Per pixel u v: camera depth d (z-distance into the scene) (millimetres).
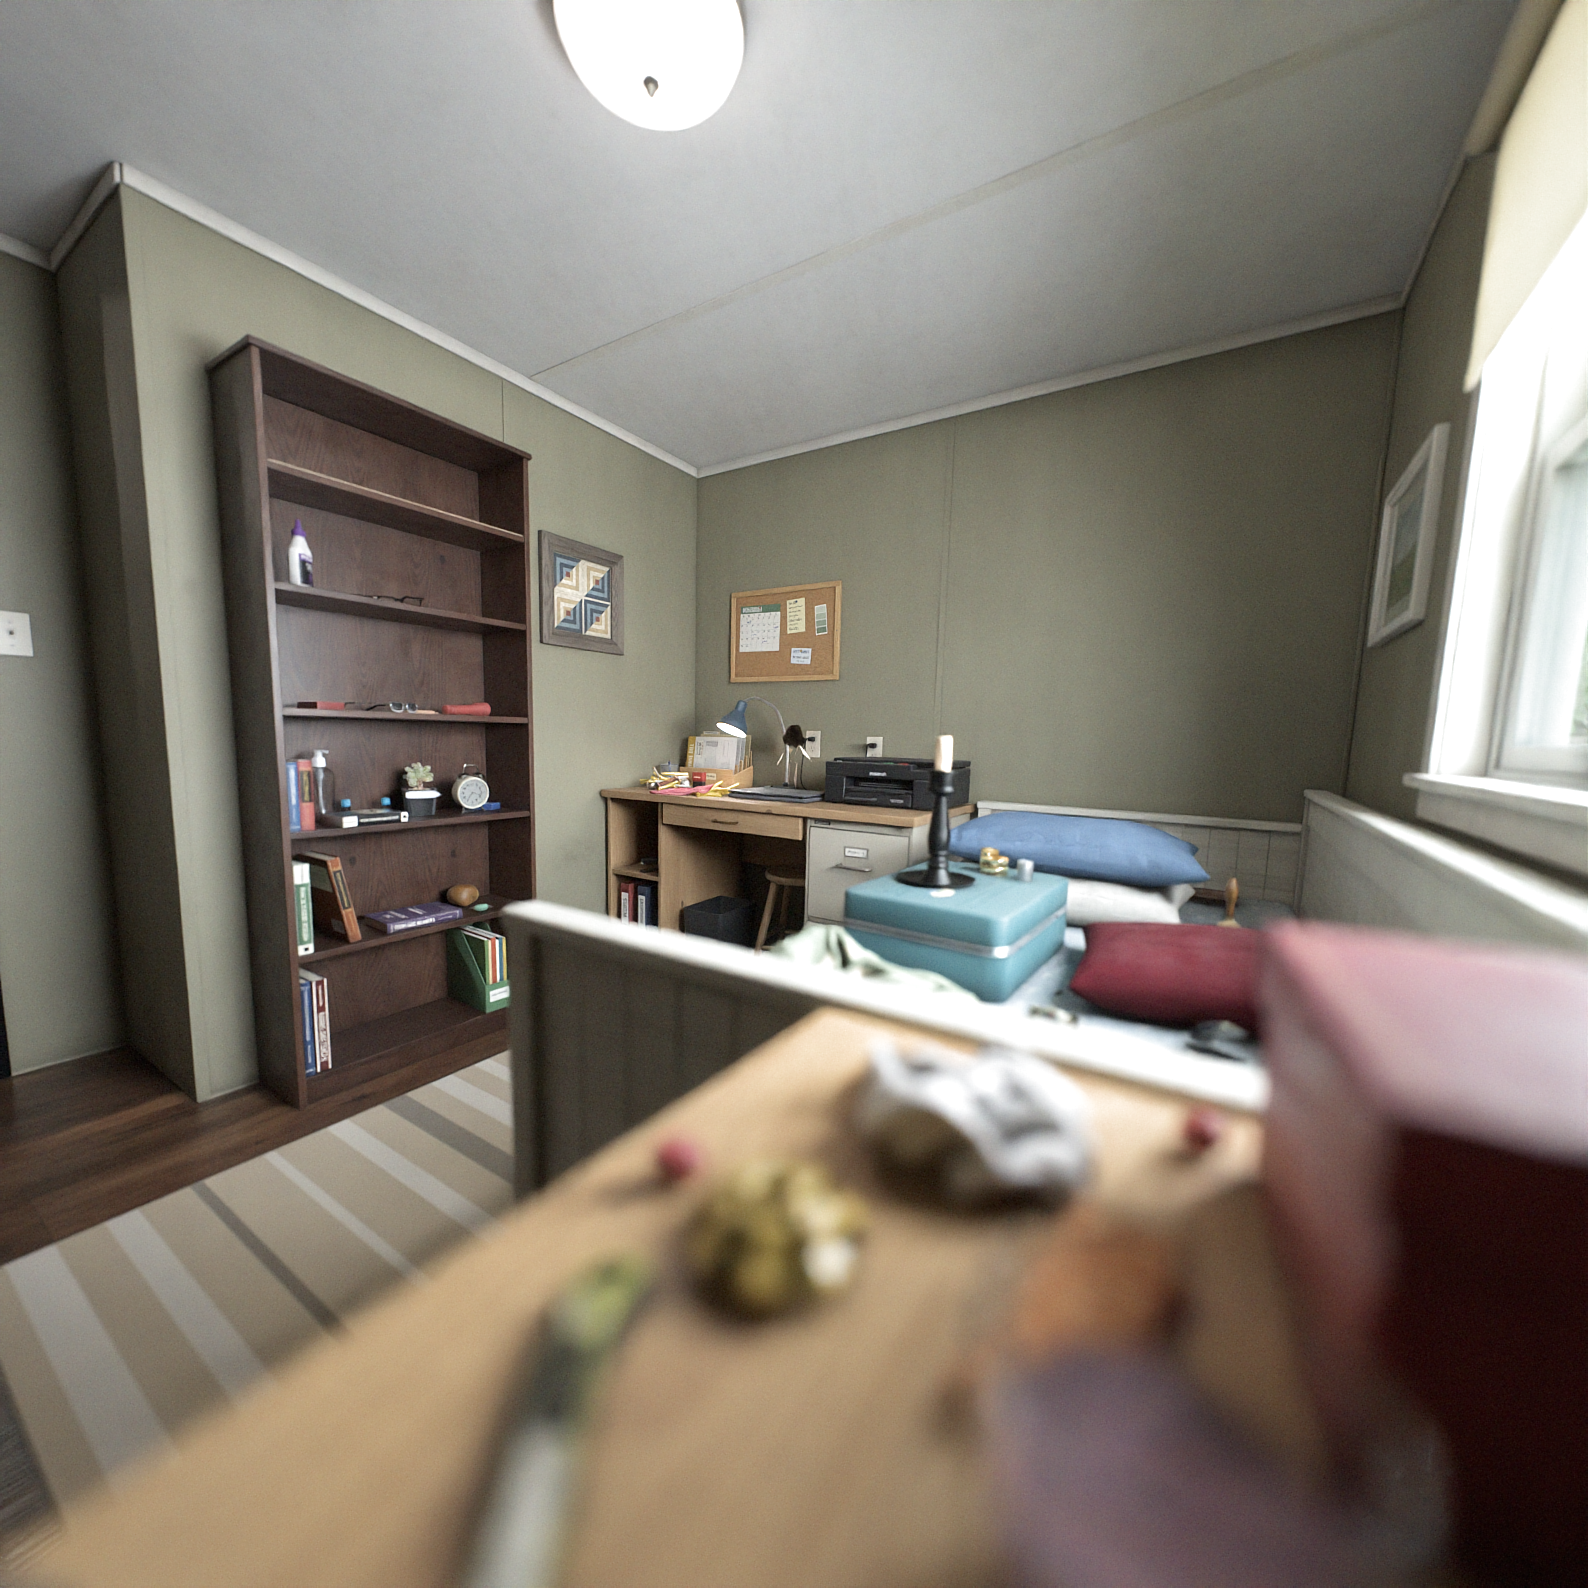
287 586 1594
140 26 1184
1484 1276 170
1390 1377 181
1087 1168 320
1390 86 1237
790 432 2704
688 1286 269
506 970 2224
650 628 2942
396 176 1494
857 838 2156
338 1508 190
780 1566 179
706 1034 685
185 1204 1360
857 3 1119
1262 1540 142
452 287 1865
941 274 1765
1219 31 1149
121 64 1254
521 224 1626
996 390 2342
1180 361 2065
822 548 2788
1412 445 1549
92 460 1754
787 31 1166
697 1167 321
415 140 1401
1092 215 1556
